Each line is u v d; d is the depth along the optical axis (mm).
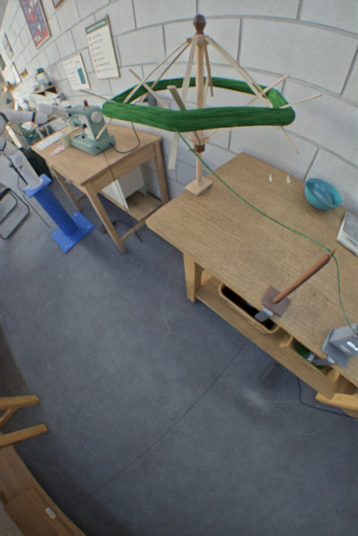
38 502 397
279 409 939
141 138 1059
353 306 425
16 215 1925
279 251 520
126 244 1580
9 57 1244
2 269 1528
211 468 784
